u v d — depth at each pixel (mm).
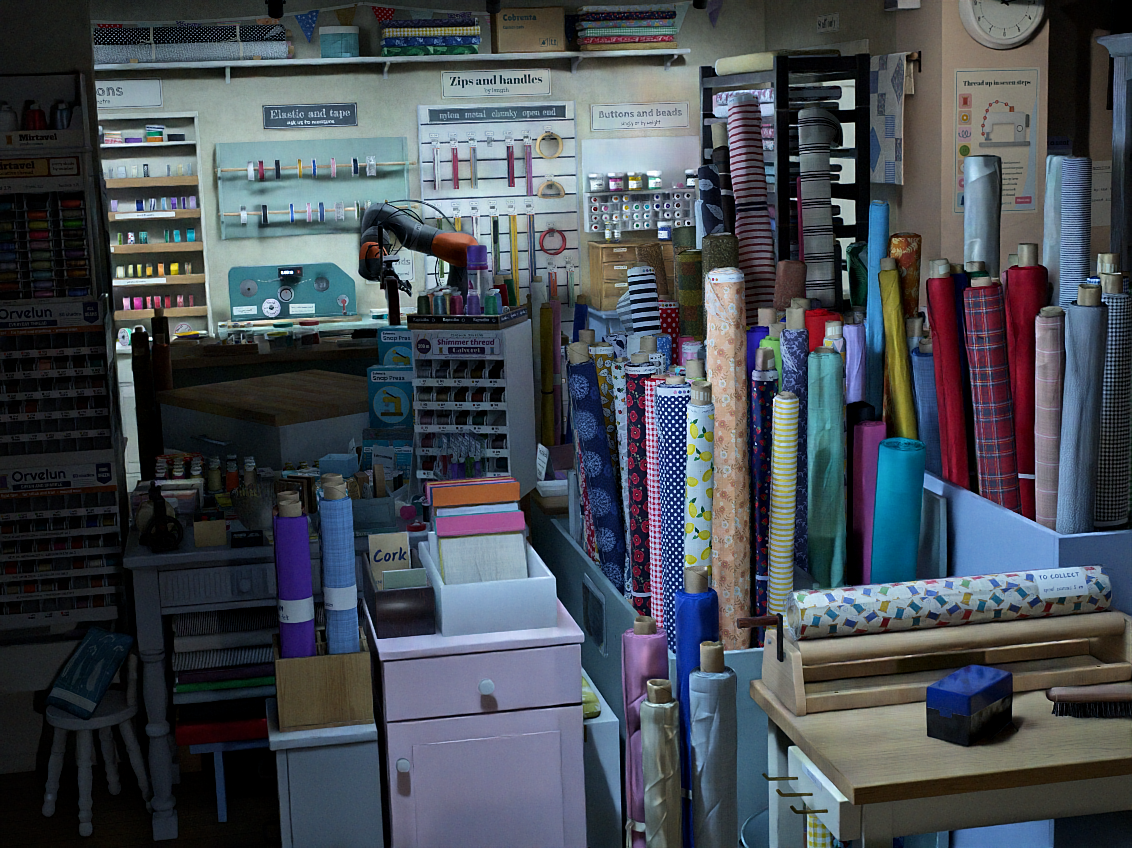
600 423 4144
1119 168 5794
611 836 4056
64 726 4468
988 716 2758
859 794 2580
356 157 9156
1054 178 3692
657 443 3769
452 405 4700
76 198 4808
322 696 3413
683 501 3701
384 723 3419
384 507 4416
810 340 3998
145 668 4375
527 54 8986
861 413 3896
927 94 7376
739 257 4607
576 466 4465
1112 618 3010
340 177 9157
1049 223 3716
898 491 3600
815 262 4563
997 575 3010
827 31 8495
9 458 4755
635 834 2648
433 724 3413
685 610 2599
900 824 2649
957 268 3732
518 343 4762
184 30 8705
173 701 4455
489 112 9244
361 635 3532
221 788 4532
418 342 4708
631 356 3879
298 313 9044
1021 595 2986
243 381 6059
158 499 4327
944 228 7329
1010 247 7402
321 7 9008
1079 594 3000
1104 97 7907
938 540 3667
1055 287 3728
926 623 2965
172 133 8954
